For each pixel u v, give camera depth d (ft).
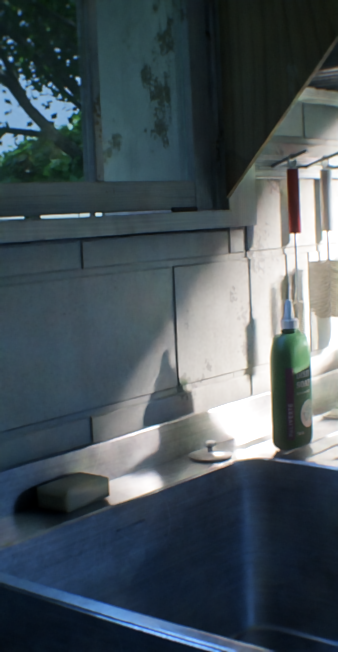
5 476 4.154
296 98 4.935
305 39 4.838
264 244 5.675
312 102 5.947
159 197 4.969
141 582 4.411
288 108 4.961
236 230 5.453
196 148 5.178
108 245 4.662
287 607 4.972
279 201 5.777
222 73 5.179
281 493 4.942
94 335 4.619
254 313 5.627
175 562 4.597
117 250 4.712
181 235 5.082
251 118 5.102
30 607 3.300
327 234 5.860
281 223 5.803
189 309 5.164
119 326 4.751
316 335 6.167
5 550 3.795
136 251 4.818
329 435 5.462
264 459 4.981
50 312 4.394
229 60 5.141
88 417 4.627
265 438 5.443
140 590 4.406
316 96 5.976
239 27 5.074
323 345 6.239
